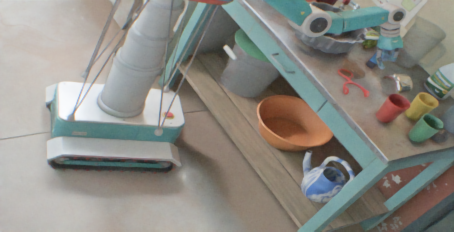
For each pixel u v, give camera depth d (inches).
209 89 98.98
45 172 84.10
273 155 94.72
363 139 71.34
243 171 100.50
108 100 82.39
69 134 83.30
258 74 107.47
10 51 96.52
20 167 82.79
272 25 78.68
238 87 102.38
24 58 96.82
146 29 71.64
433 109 80.98
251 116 98.74
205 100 96.90
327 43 76.35
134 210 86.39
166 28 71.98
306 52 77.50
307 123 101.49
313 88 77.24
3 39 97.66
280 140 92.84
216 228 90.42
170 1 68.25
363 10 68.04
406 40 88.72
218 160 99.82
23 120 88.39
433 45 85.43
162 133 88.52
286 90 107.29
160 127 84.54
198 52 106.96
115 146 86.14
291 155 96.42
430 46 85.87
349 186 77.37
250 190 98.33
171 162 90.75
